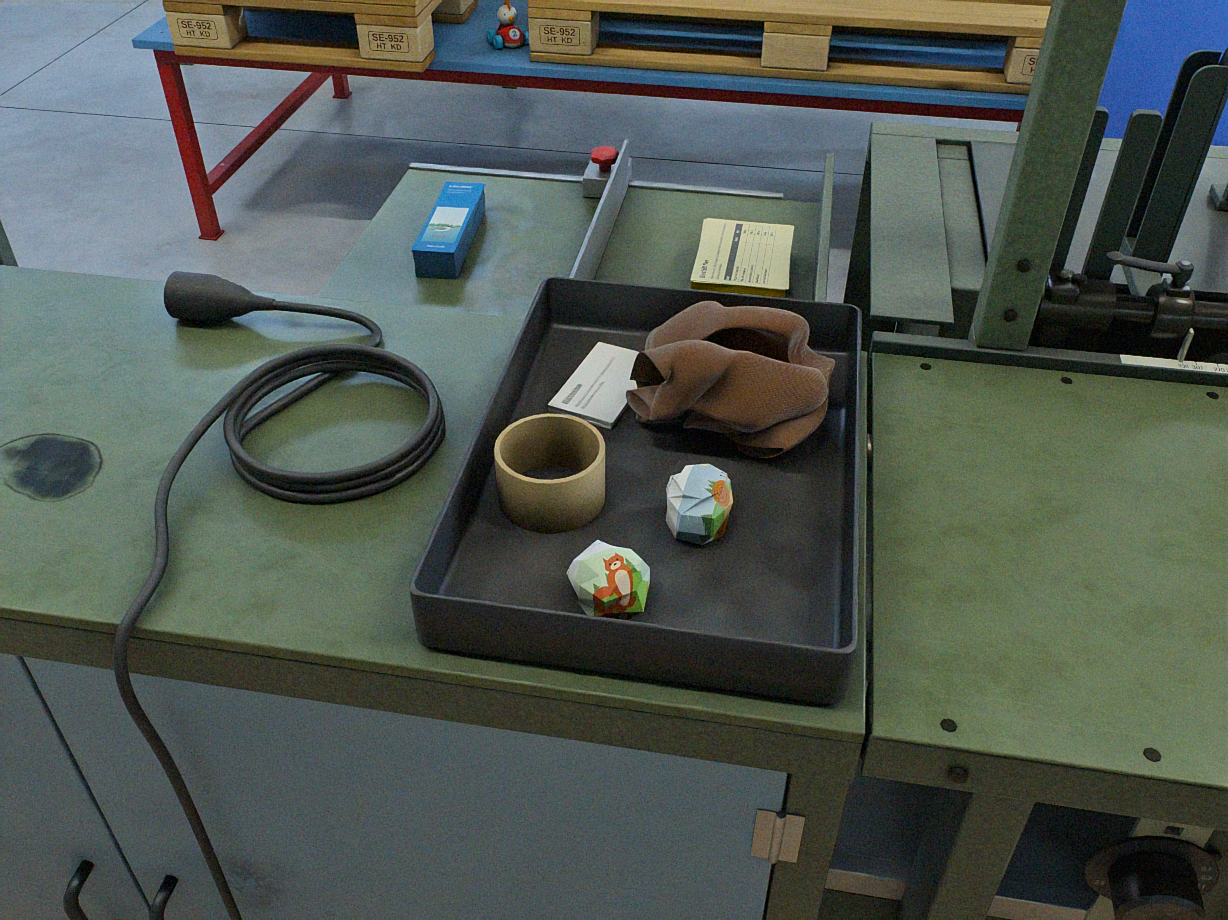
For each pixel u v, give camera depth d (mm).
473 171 1541
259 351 1032
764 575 805
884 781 1081
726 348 877
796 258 1364
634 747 757
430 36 2530
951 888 831
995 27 2336
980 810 765
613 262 1356
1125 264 957
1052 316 996
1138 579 808
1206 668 745
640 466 899
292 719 829
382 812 890
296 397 968
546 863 896
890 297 1106
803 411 893
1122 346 1238
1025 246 946
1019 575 811
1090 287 990
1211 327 988
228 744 866
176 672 799
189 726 860
